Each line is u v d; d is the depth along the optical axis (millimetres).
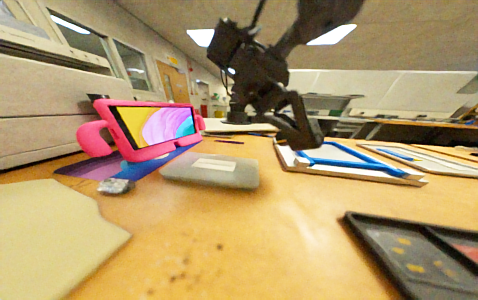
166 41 2378
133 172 202
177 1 1455
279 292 80
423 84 1655
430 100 1745
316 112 1935
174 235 110
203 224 122
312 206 152
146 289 78
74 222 111
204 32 2059
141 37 1899
